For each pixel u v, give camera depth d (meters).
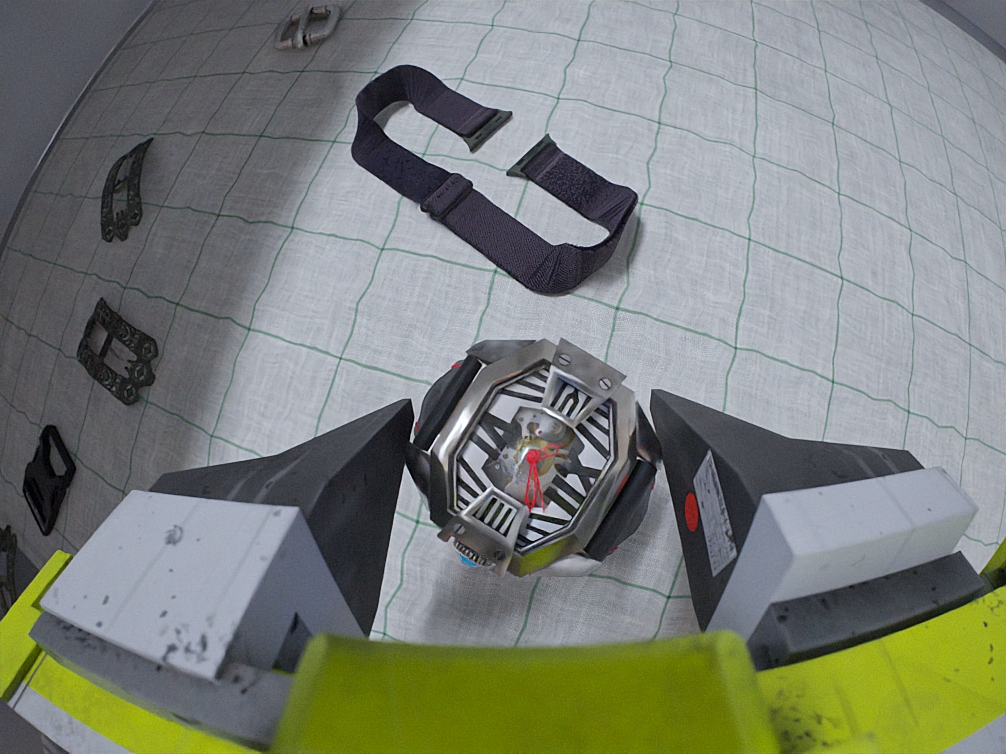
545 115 0.202
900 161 0.187
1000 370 0.161
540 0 0.221
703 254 0.184
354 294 0.192
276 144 0.213
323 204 0.202
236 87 0.227
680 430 0.089
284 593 0.051
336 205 0.201
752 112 0.197
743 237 0.185
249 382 0.189
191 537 0.052
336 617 0.065
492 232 0.189
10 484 0.192
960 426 0.159
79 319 0.206
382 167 0.201
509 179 0.197
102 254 0.213
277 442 0.183
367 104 0.197
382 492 0.092
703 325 0.179
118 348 0.199
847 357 0.172
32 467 0.183
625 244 0.187
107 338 0.188
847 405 0.168
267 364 0.190
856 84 0.199
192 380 0.191
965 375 0.163
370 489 0.086
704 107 0.199
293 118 0.215
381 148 0.203
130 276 0.207
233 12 0.248
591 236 0.189
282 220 0.202
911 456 0.056
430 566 0.170
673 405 0.098
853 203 0.184
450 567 0.169
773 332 0.176
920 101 0.195
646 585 0.163
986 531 0.147
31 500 0.181
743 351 0.176
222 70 0.232
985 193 0.180
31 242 0.227
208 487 0.066
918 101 0.195
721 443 0.073
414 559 0.171
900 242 0.179
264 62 0.229
